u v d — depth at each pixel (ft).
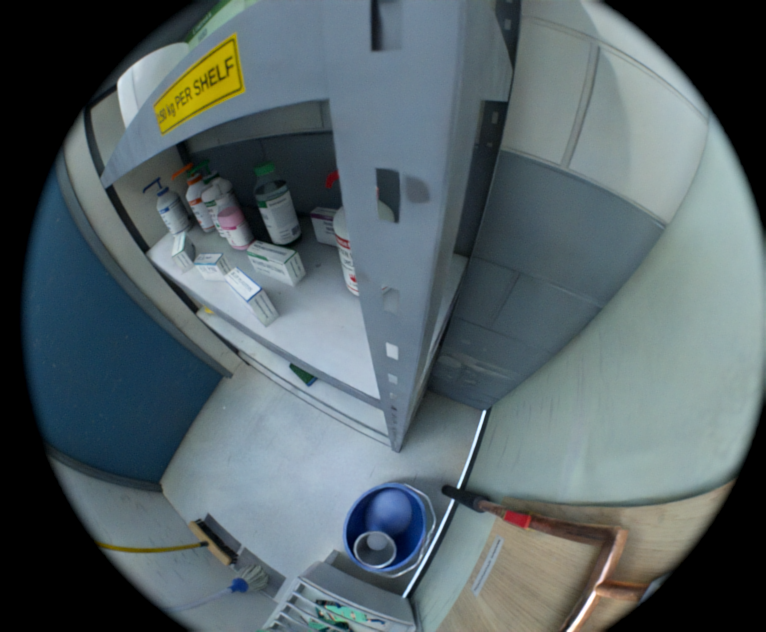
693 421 0.356
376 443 3.418
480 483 2.277
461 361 2.731
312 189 1.697
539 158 0.908
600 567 0.295
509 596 0.634
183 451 2.965
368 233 0.267
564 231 1.119
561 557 0.582
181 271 1.528
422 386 2.277
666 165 0.504
